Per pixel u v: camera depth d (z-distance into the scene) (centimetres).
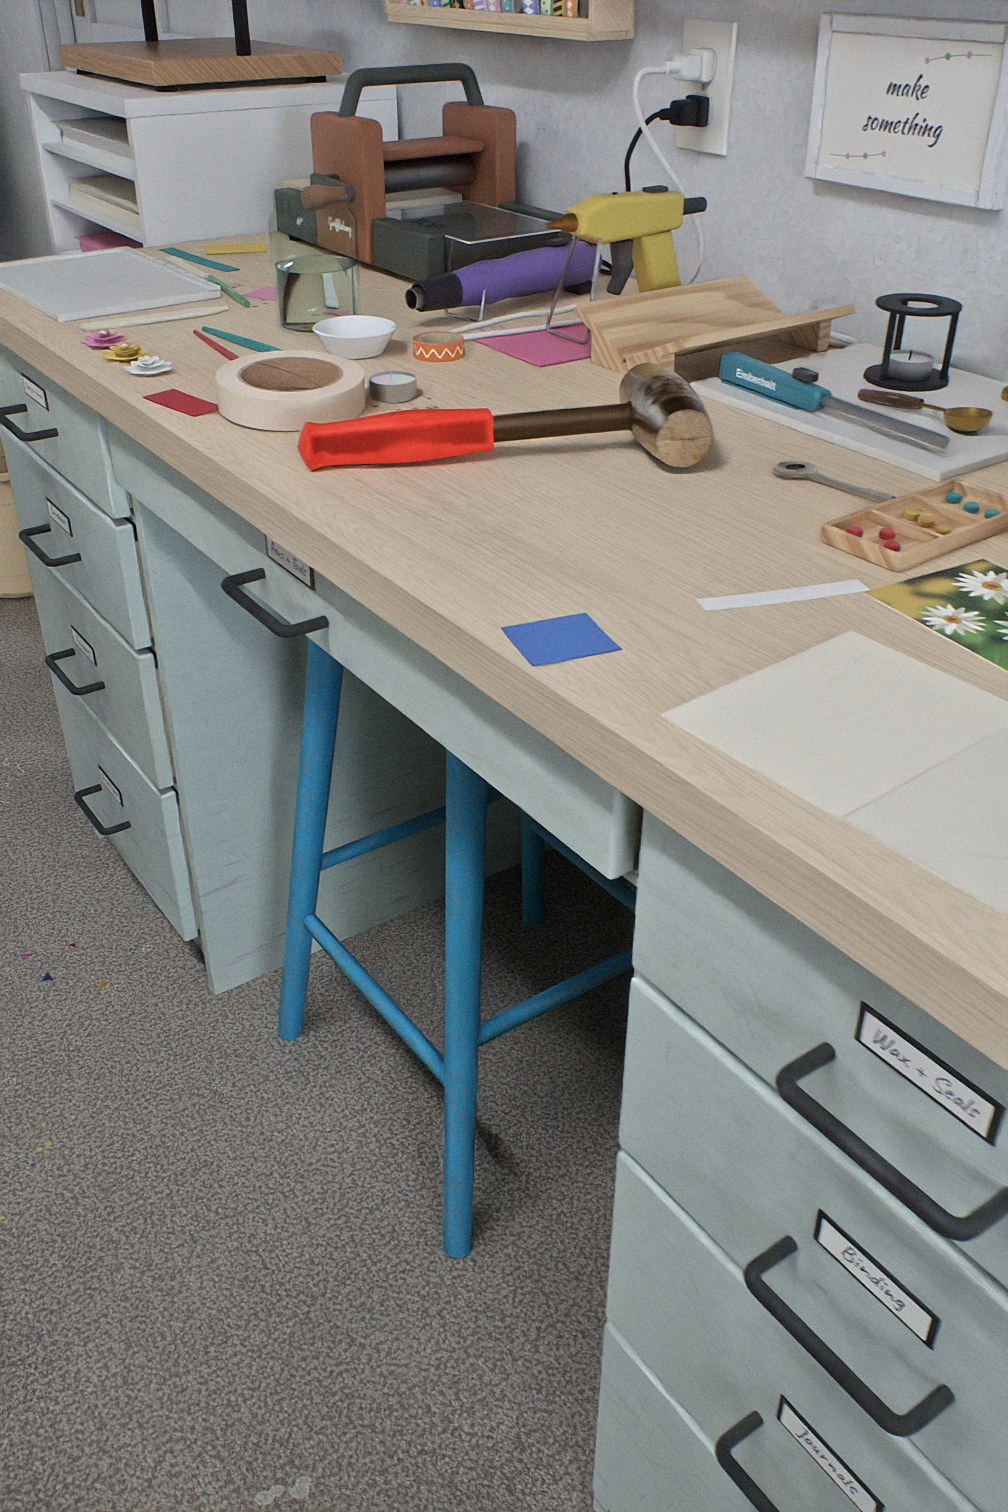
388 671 83.0
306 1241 125.1
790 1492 72.8
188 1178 131.4
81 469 125.7
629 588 73.5
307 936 139.2
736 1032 63.3
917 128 105.3
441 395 104.0
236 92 152.9
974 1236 49.5
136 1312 118.7
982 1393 56.3
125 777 149.1
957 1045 51.0
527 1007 117.4
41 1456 107.5
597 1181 131.2
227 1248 124.5
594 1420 110.1
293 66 158.1
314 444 87.9
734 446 93.8
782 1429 71.4
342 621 86.5
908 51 103.7
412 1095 140.8
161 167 151.6
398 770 155.0
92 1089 141.5
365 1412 110.7
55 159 177.8
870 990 54.2
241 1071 143.8
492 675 68.2
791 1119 61.9
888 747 59.0
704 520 82.0
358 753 150.2
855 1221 60.0
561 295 132.4
